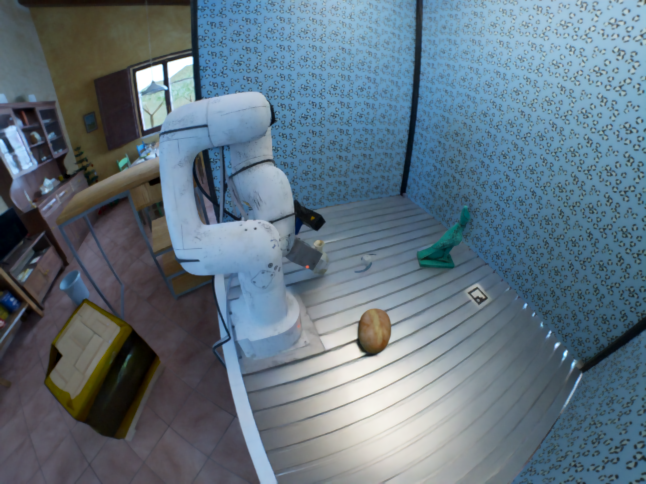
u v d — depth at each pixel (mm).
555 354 404
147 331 1369
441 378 439
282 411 387
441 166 819
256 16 446
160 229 1551
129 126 2601
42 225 1411
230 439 903
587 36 173
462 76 558
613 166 234
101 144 2536
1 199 974
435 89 693
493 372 415
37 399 669
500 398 359
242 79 572
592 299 331
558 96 300
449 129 716
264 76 591
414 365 462
